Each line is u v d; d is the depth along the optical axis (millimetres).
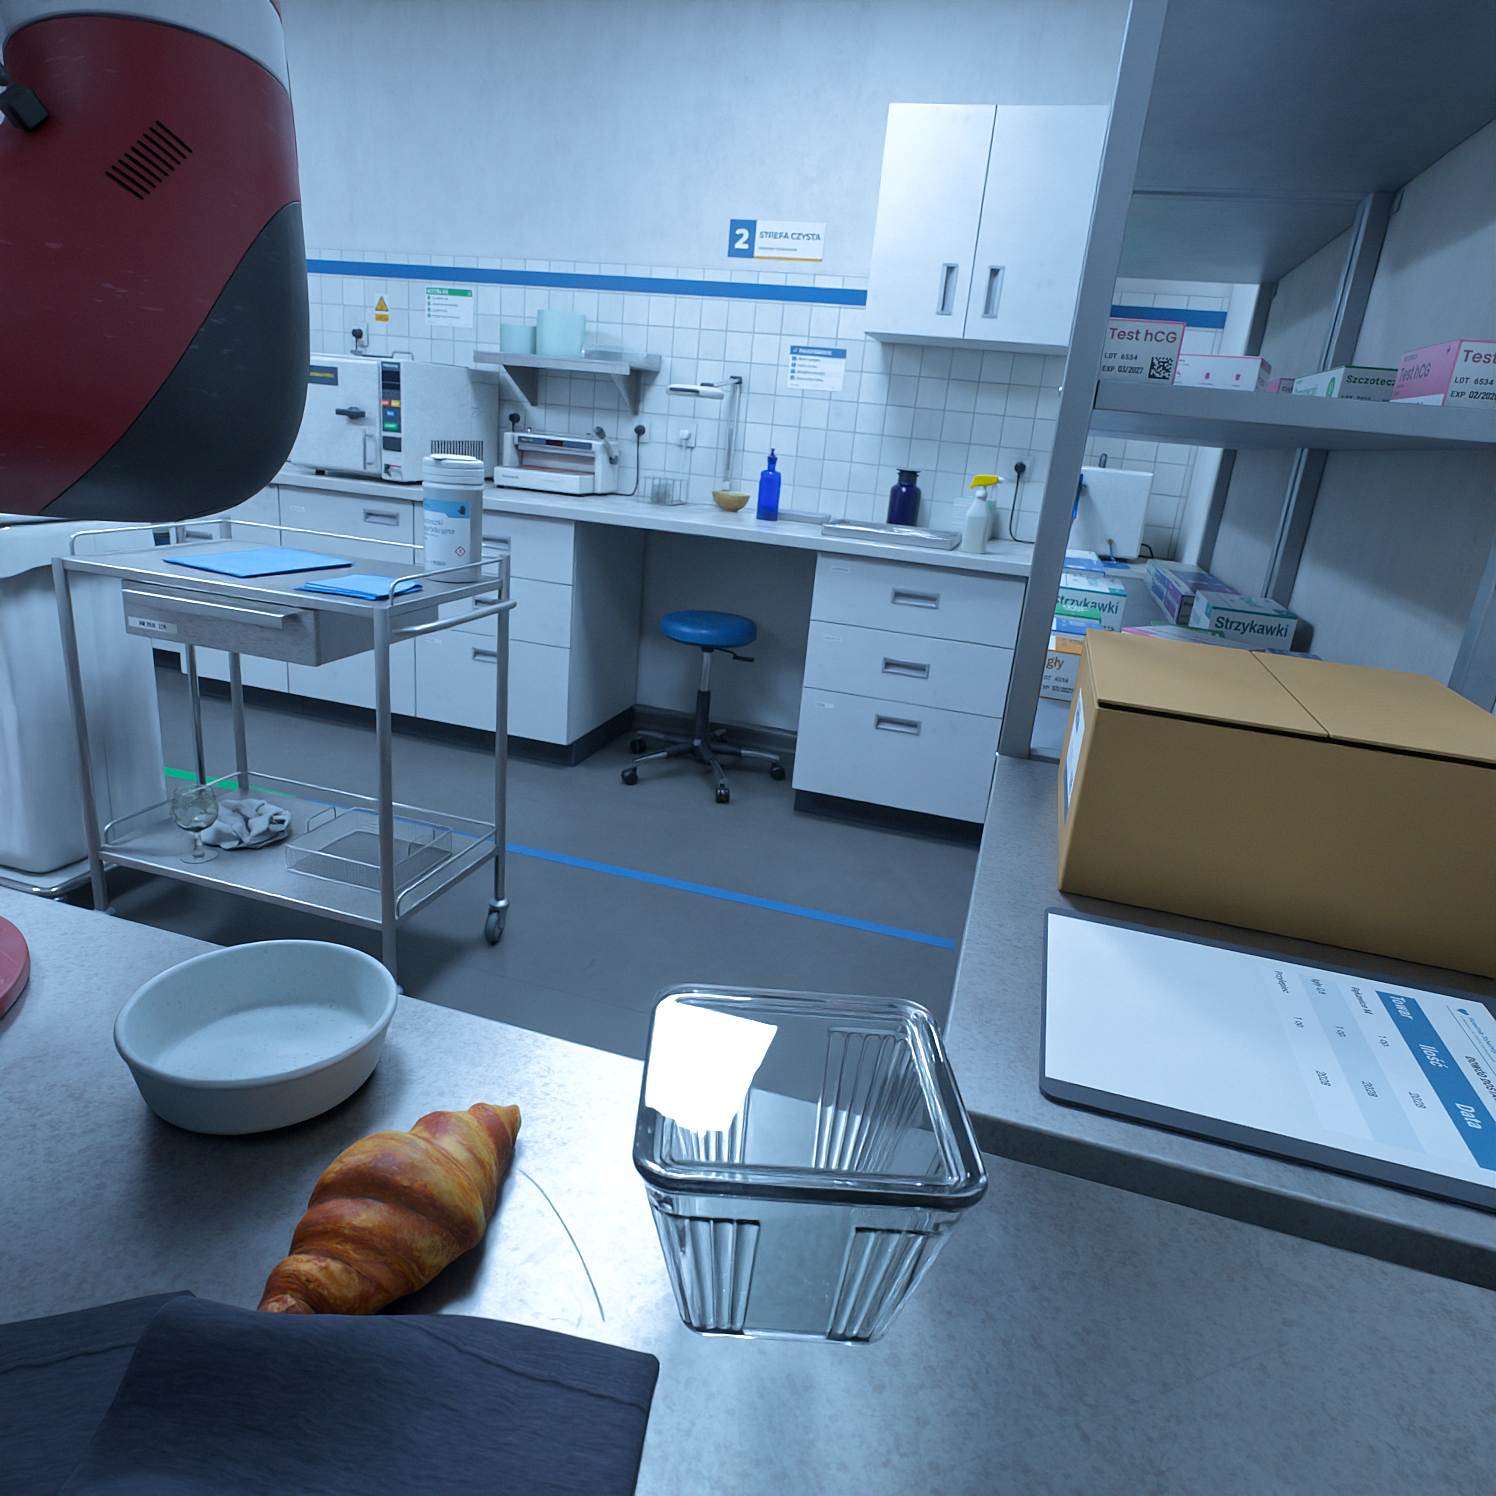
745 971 2338
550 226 3618
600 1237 399
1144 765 708
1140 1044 559
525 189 3608
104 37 374
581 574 3325
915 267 2999
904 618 2988
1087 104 3043
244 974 510
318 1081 433
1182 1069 539
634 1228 405
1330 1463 337
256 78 409
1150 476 2969
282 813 2299
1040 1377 357
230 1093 415
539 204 3608
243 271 401
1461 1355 383
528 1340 347
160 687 3992
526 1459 308
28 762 2144
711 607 3809
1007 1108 500
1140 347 985
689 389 3043
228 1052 476
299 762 3347
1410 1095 536
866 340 3407
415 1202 363
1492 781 647
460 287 3772
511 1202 413
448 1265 380
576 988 2206
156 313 376
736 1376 347
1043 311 2932
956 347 3315
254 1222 391
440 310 3819
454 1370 327
